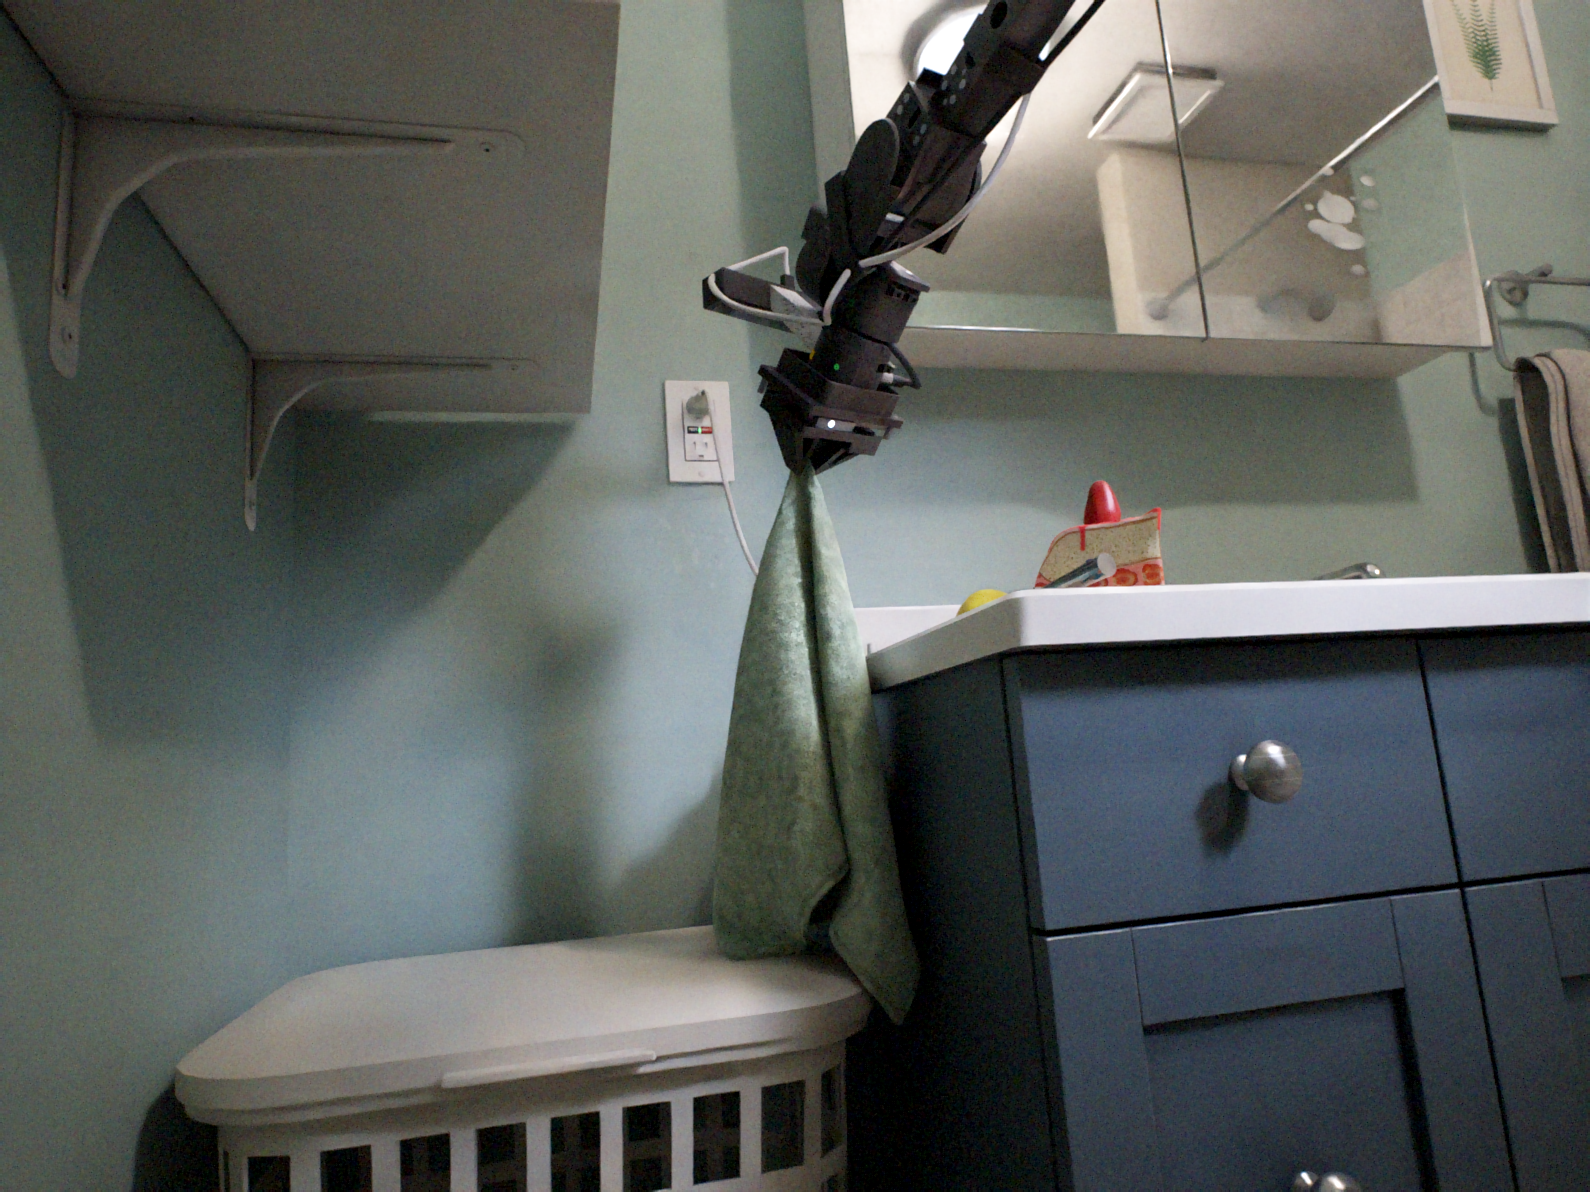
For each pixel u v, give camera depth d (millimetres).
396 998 680
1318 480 1238
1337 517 1234
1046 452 1159
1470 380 1322
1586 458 1237
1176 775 556
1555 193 1422
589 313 806
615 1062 578
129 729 583
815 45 1146
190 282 704
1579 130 1457
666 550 1037
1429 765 595
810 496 780
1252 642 591
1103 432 1181
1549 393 1247
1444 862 584
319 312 773
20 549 470
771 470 1080
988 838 586
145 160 538
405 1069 564
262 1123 551
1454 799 594
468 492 1003
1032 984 537
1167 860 546
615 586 1019
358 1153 824
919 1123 717
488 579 992
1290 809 568
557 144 592
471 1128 586
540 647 991
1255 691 577
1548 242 1401
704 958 748
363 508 978
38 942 475
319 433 981
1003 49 612
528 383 936
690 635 1026
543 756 972
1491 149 1410
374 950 908
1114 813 544
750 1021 611
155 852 614
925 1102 704
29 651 475
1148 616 537
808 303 822
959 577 1106
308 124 557
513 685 978
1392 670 601
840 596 746
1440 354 1216
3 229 464
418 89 538
